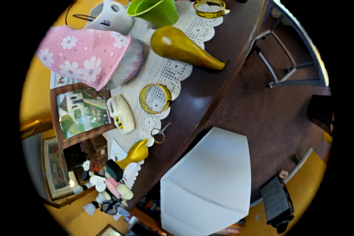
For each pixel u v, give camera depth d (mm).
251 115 771
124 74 148
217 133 781
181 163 417
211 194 262
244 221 711
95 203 511
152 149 249
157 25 137
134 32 177
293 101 510
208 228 261
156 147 242
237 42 117
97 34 72
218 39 129
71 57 58
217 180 323
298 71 364
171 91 190
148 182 308
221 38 126
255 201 922
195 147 555
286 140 629
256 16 69
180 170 374
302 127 480
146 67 193
